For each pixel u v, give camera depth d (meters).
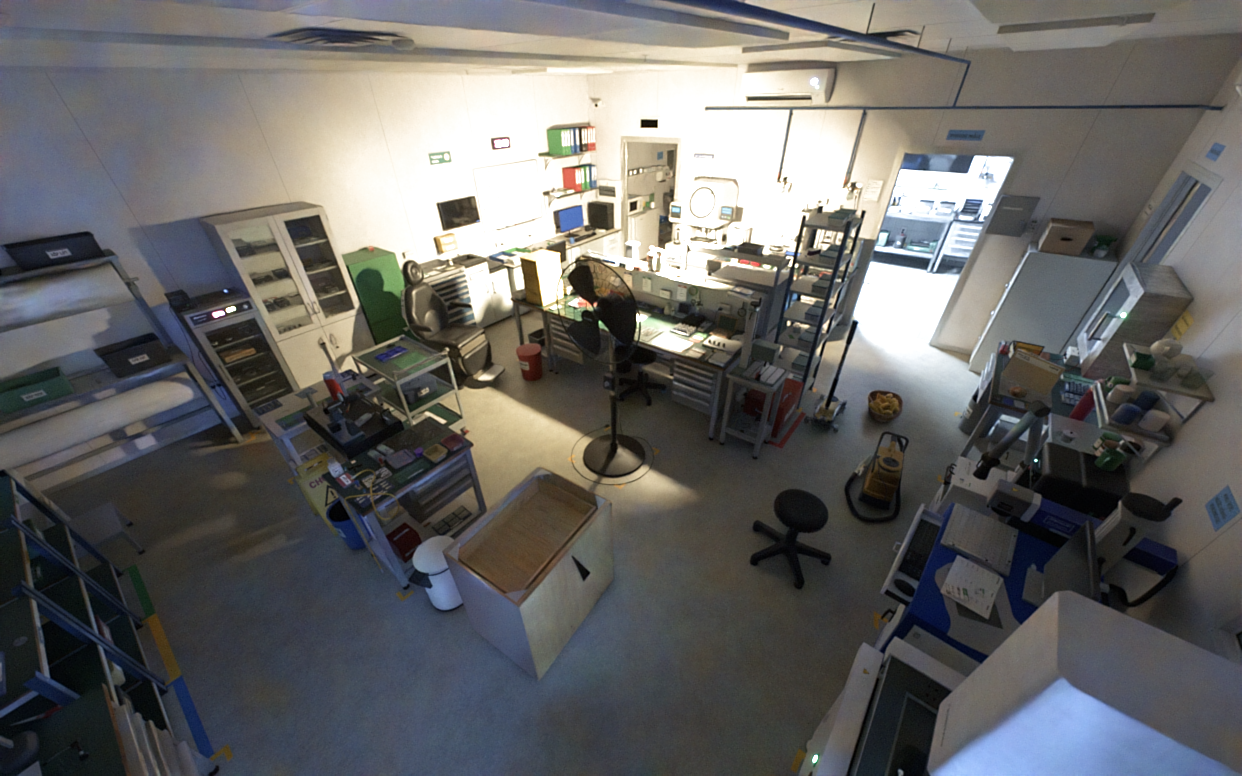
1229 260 2.311
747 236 6.025
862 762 1.390
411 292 4.599
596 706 2.326
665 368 5.143
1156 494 2.067
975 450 3.866
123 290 3.389
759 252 3.841
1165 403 2.311
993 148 4.300
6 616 1.804
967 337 5.157
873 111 4.730
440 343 4.678
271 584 2.965
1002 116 4.166
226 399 4.461
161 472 3.901
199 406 4.308
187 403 4.226
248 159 3.957
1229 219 2.479
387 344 4.028
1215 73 3.378
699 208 5.775
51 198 3.199
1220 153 2.927
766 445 3.990
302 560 3.114
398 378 3.532
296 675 2.490
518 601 2.008
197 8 1.350
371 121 4.602
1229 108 3.091
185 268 3.884
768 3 1.554
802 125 5.186
